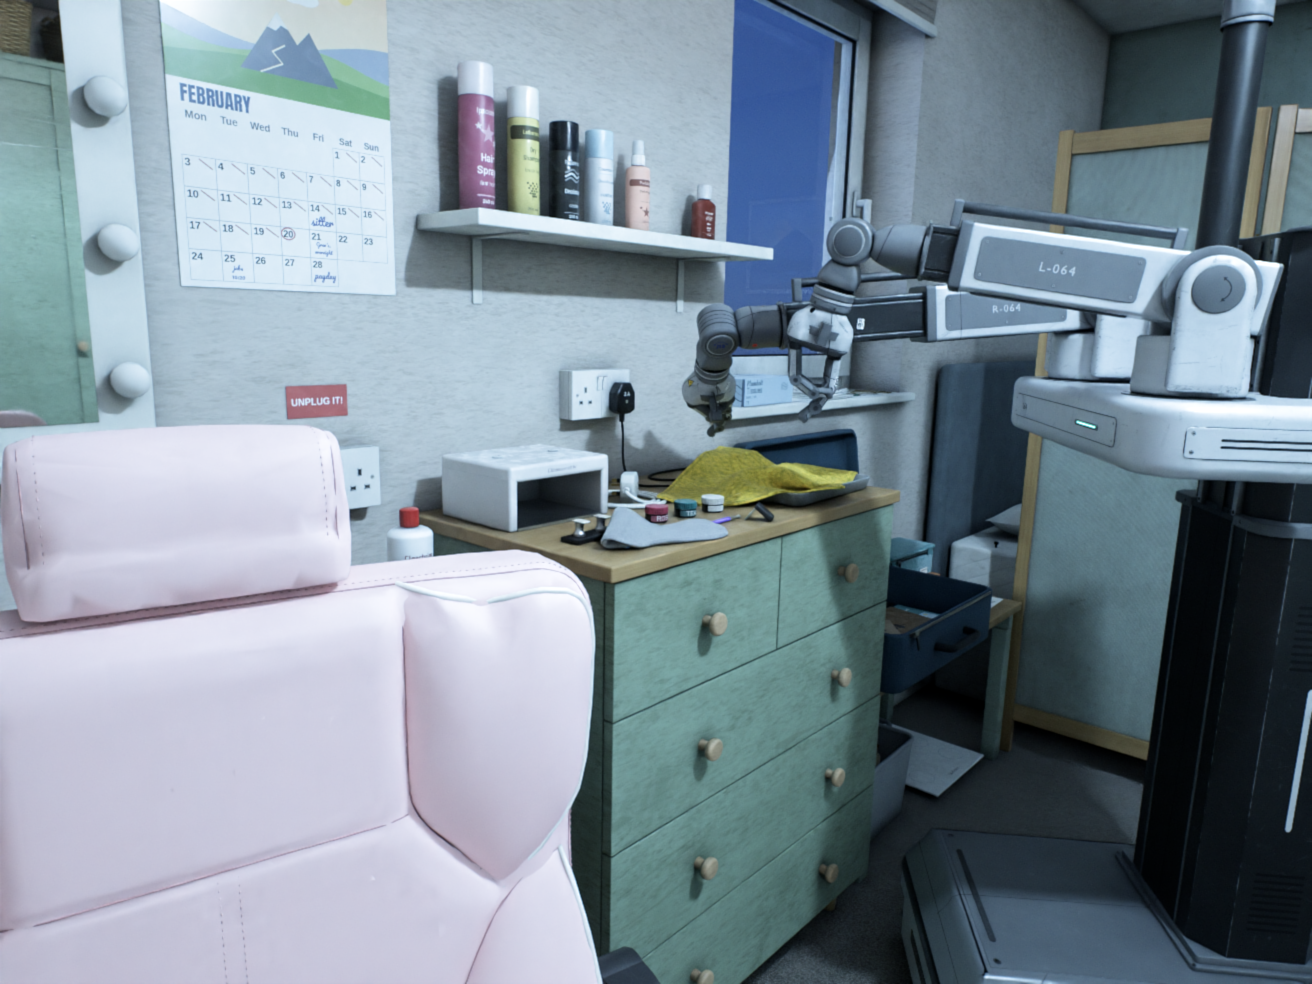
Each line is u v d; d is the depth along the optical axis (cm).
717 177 183.3
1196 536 136.8
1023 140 300.5
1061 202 226.1
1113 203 219.1
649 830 124.5
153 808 49.4
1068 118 329.3
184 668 49.8
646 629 117.8
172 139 106.4
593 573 112.3
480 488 129.8
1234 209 122.3
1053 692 244.0
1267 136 196.6
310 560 54.0
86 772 47.5
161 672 49.2
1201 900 132.6
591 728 118.2
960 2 252.5
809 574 147.8
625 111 161.3
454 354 141.0
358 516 132.3
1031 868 154.6
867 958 169.4
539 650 60.2
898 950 171.8
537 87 145.8
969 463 284.3
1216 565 130.5
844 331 126.4
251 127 113.0
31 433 97.5
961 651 202.0
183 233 108.8
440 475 142.3
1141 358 112.8
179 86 106.2
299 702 53.3
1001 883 150.2
